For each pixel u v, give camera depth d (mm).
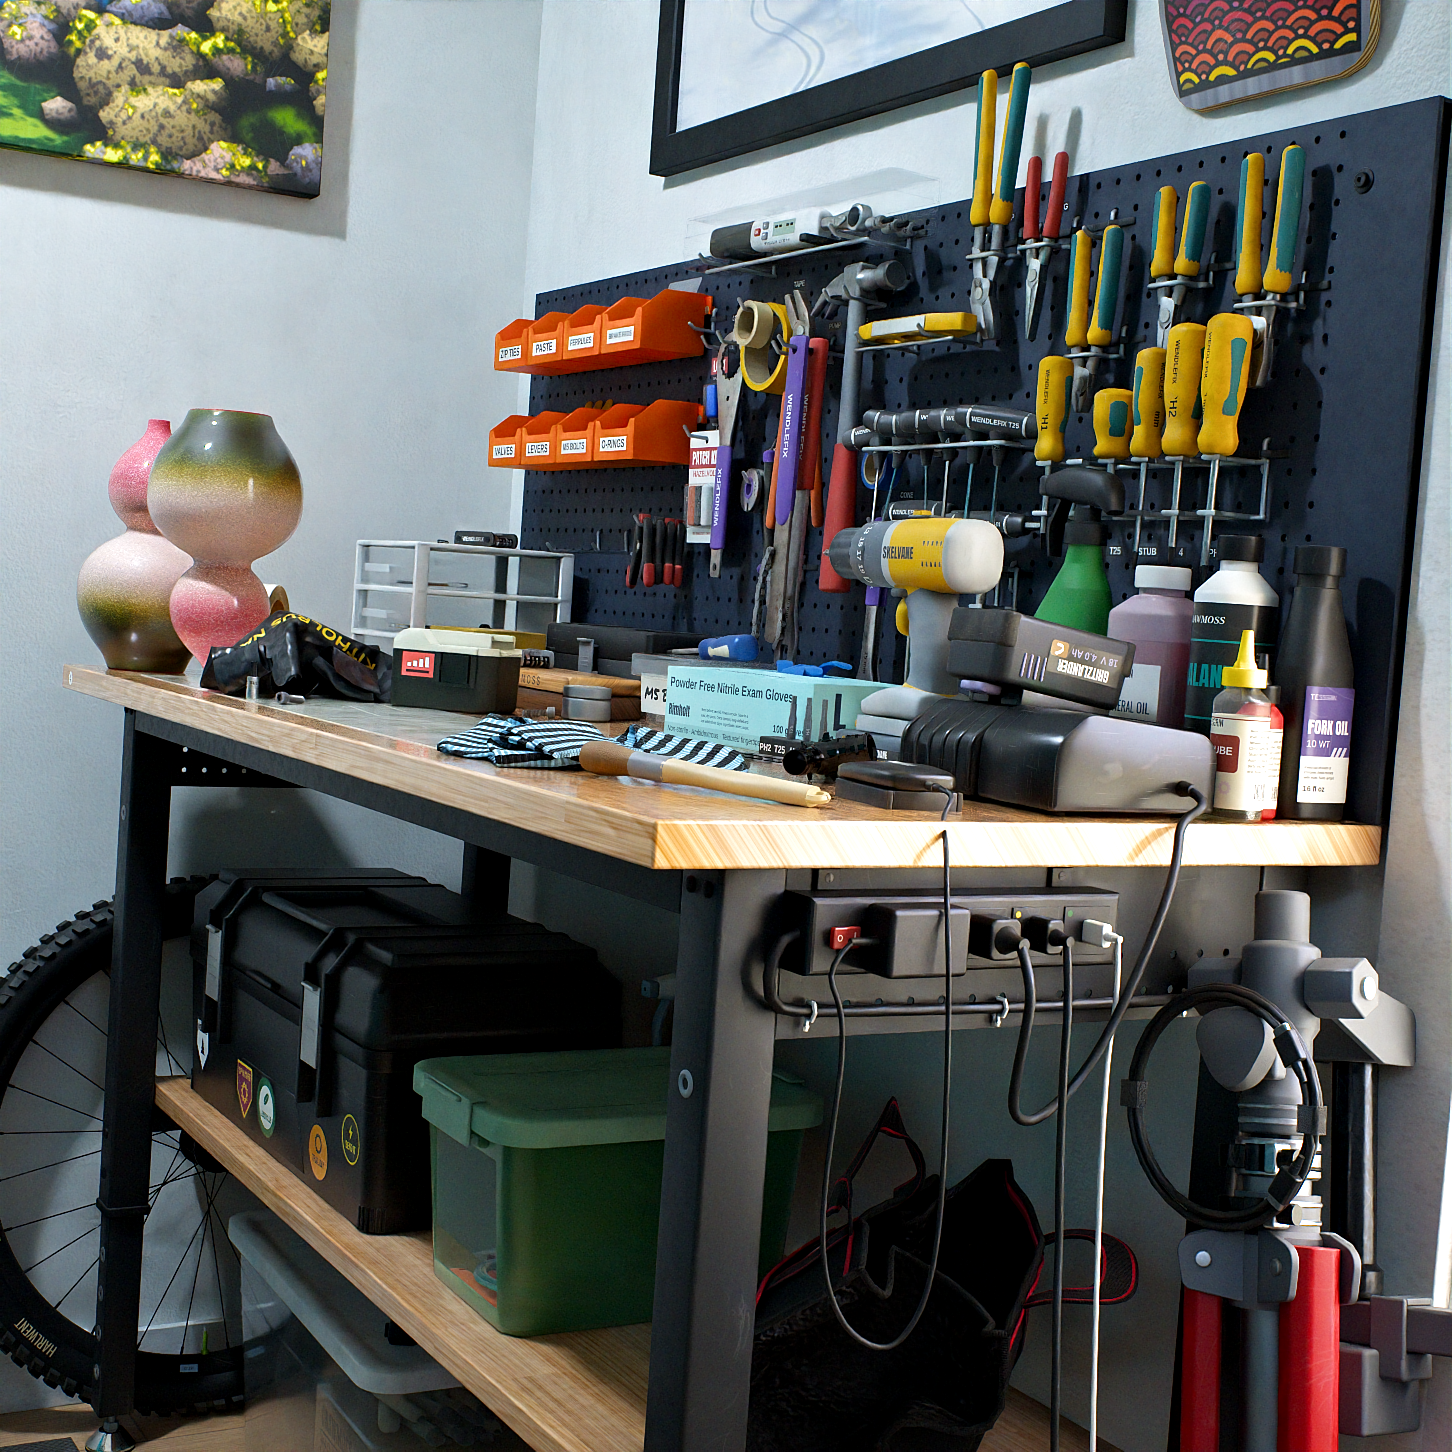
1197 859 1428
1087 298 1784
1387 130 1523
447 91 2818
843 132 2208
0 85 2495
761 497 2232
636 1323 1825
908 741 1549
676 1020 1322
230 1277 2805
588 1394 1655
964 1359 1477
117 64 2562
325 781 1905
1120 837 1391
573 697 2091
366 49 2756
